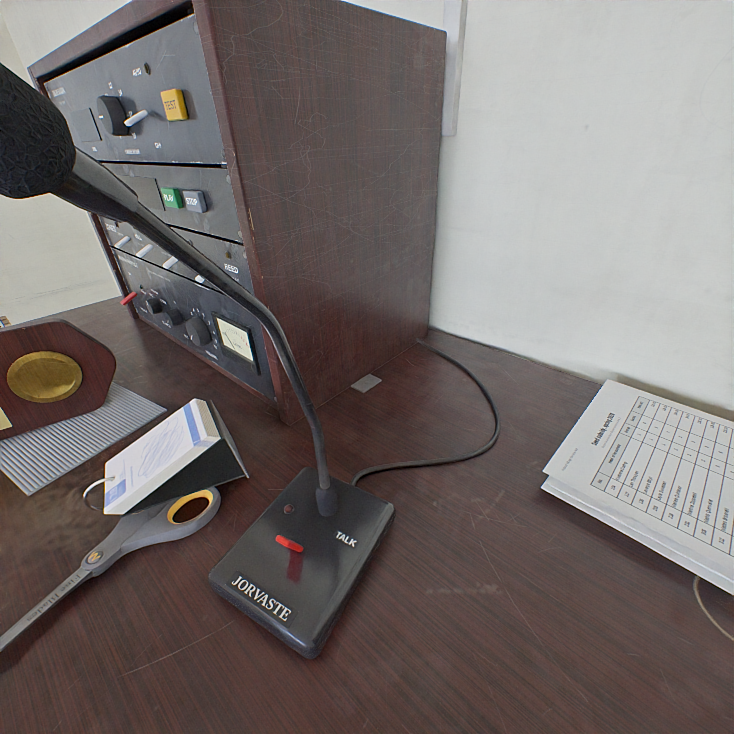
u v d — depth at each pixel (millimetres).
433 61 426
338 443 426
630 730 216
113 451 426
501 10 422
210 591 290
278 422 461
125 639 264
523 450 408
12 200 1696
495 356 580
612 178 420
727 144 351
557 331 536
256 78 287
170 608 280
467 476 379
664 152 382
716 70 337
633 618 265
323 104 338
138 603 284
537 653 249
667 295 432
